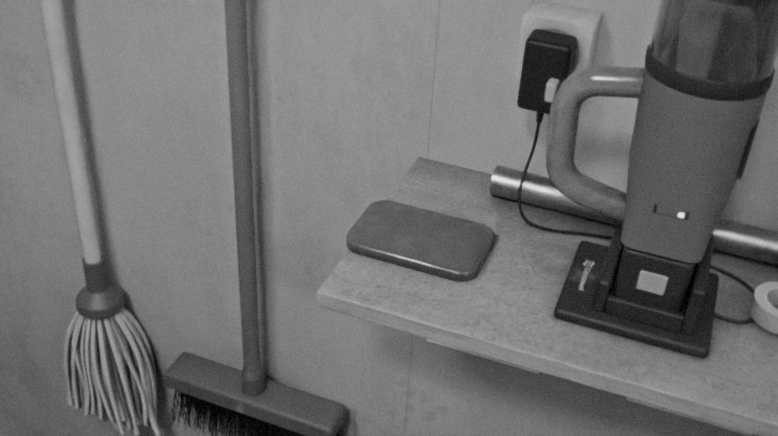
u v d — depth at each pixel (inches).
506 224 35.53
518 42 33.60
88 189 46.72
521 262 33.44
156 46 42.29
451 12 35.71
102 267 49.45
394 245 33.26
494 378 44.99
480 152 38.54
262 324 49.50
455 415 47.42
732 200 35.24
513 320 30.62
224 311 50.15
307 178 42.92
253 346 47.34
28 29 44.86
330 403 48.90
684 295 29.45
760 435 27.45
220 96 42.37
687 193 27.09
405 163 40.32
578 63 33.04
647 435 43.12
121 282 52.33
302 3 38.08
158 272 50.59
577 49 32.77
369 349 47.31
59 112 44.14
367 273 32.47
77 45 44.15
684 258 28.45
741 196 35.01
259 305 48.79
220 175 44.97
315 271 45.88
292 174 43.15
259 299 48.55
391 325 30.98
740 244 33.44
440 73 37.31
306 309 47.56
